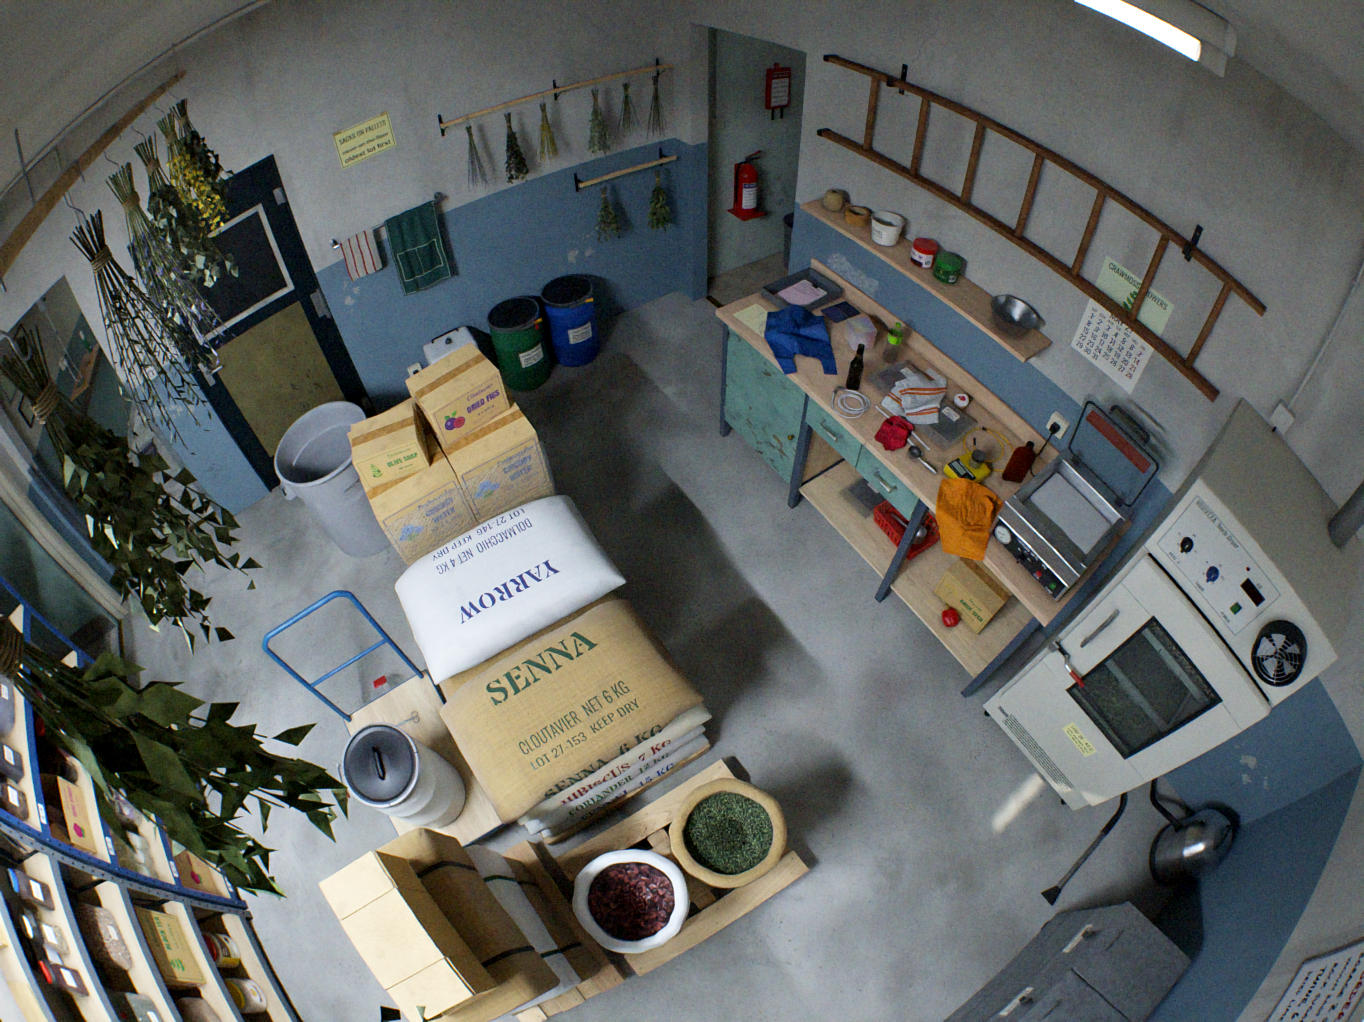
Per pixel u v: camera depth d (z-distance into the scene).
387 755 1.887
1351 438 1.056
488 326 3.743
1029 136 1.707
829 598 3.038
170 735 0.242
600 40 2.743
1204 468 1.259
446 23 2.207
